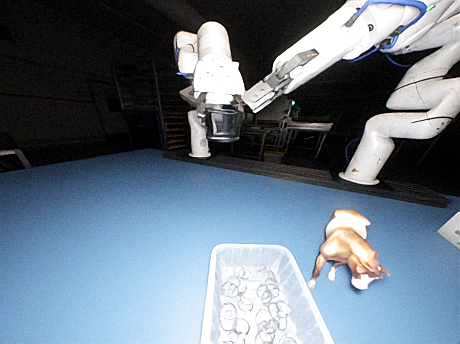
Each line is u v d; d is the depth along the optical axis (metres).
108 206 0.425
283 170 0.706
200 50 0.328
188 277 0.245
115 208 0.417
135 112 2.416
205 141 0.830
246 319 0.196
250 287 0.234
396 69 5.576
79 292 0.219
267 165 0.756
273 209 0.441
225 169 0.772
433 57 0.408
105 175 0.637
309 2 2.606
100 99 4.450
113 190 0.515
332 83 6.352
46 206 0.414
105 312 0.198
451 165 3.058
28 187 0.513
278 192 0.547
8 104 3.092
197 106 0.296
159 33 3.729
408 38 0.234
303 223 0.386
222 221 0.381
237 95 0.315
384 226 0.386
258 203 0.470
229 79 0.305
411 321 0.201
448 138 2.926
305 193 0.547
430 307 0.217
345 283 0.245
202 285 0.234
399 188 0.551
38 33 2.987
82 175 0.628
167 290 0.226
